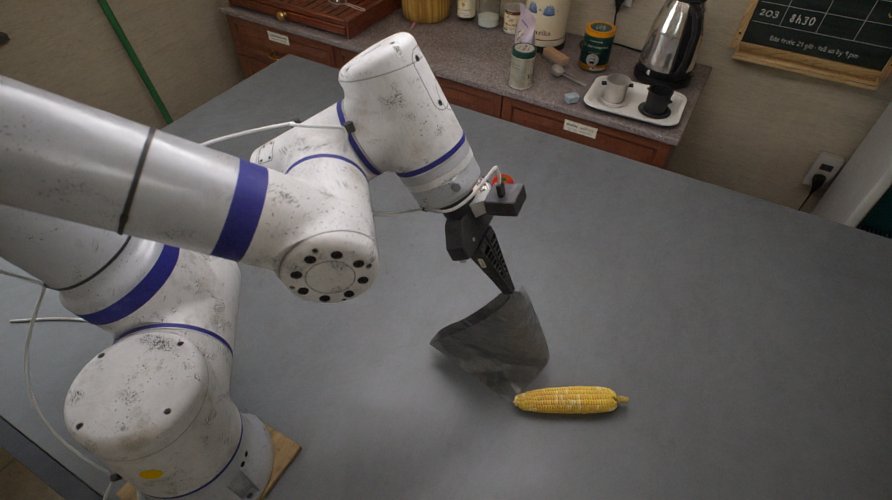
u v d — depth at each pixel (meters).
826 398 0.938
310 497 0.811
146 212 0.425
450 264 1.151
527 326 0.842
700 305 1.080
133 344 0.654
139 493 0.750
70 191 0.398
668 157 1.634
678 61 1.555
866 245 1.206
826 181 1.760
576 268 1.147
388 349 0.998
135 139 0.420
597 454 0.862
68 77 1.834
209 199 0.443
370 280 0.528
